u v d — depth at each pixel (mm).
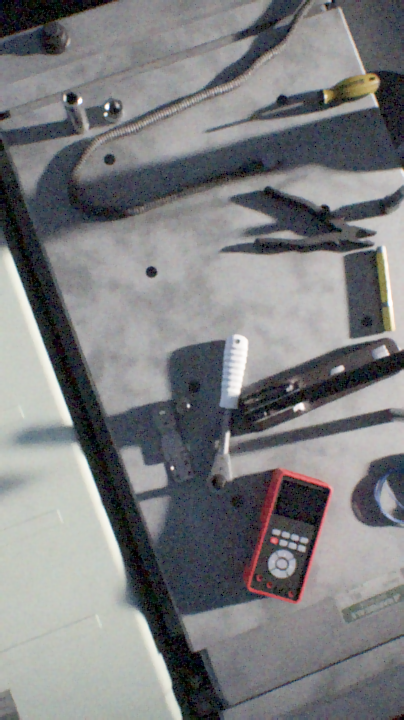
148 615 844
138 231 825
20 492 807
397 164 850
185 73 839
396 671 827
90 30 841
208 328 824
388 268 842
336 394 808
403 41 1453
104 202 824
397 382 835
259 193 837
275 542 770
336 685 818
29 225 897
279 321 830
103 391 812
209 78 840
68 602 804
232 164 836
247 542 813
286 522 773
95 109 830
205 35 851
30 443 811
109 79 844
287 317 831
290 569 770
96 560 808
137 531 885
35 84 834
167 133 834
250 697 814
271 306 830
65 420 817
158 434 813
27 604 801
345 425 828
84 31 841
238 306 828
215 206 832
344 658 824
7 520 804
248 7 856
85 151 810
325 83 849
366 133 849
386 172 848
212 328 824
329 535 820
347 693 821
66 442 814
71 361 891
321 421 826
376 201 845
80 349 814
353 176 845
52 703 796
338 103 849
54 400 816
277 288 832
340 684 818
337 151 846
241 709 810
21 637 798
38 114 825
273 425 798
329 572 817
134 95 833
